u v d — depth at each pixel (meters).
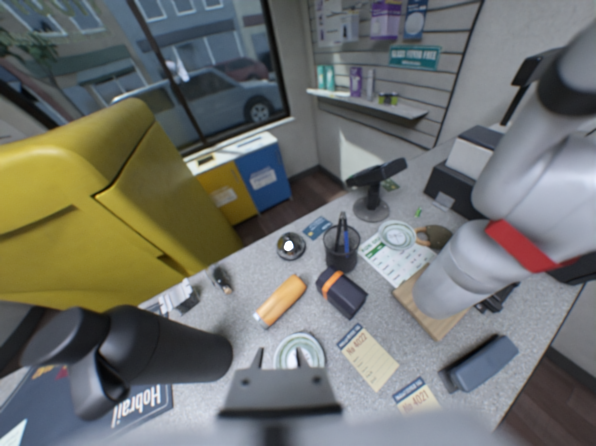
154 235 0.529
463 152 0.421
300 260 0.473
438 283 0.261
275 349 0.344
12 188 0.303
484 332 0.299
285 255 0.460
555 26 0.429
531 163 0.109
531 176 0.115
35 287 0.449
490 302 0.310
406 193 0.579
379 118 1.156
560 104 0.076
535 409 0.713
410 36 0.710
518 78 0.368
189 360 0.232
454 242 0.222
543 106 0.082
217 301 0.428
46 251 0.409
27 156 0.288
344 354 0.321
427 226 0.461
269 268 0.470
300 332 0.359
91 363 0.134
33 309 1.452
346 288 0.332
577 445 0.651
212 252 0.878
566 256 0.115
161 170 0.716
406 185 0.605
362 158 1.536
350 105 1.317
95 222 0.432
